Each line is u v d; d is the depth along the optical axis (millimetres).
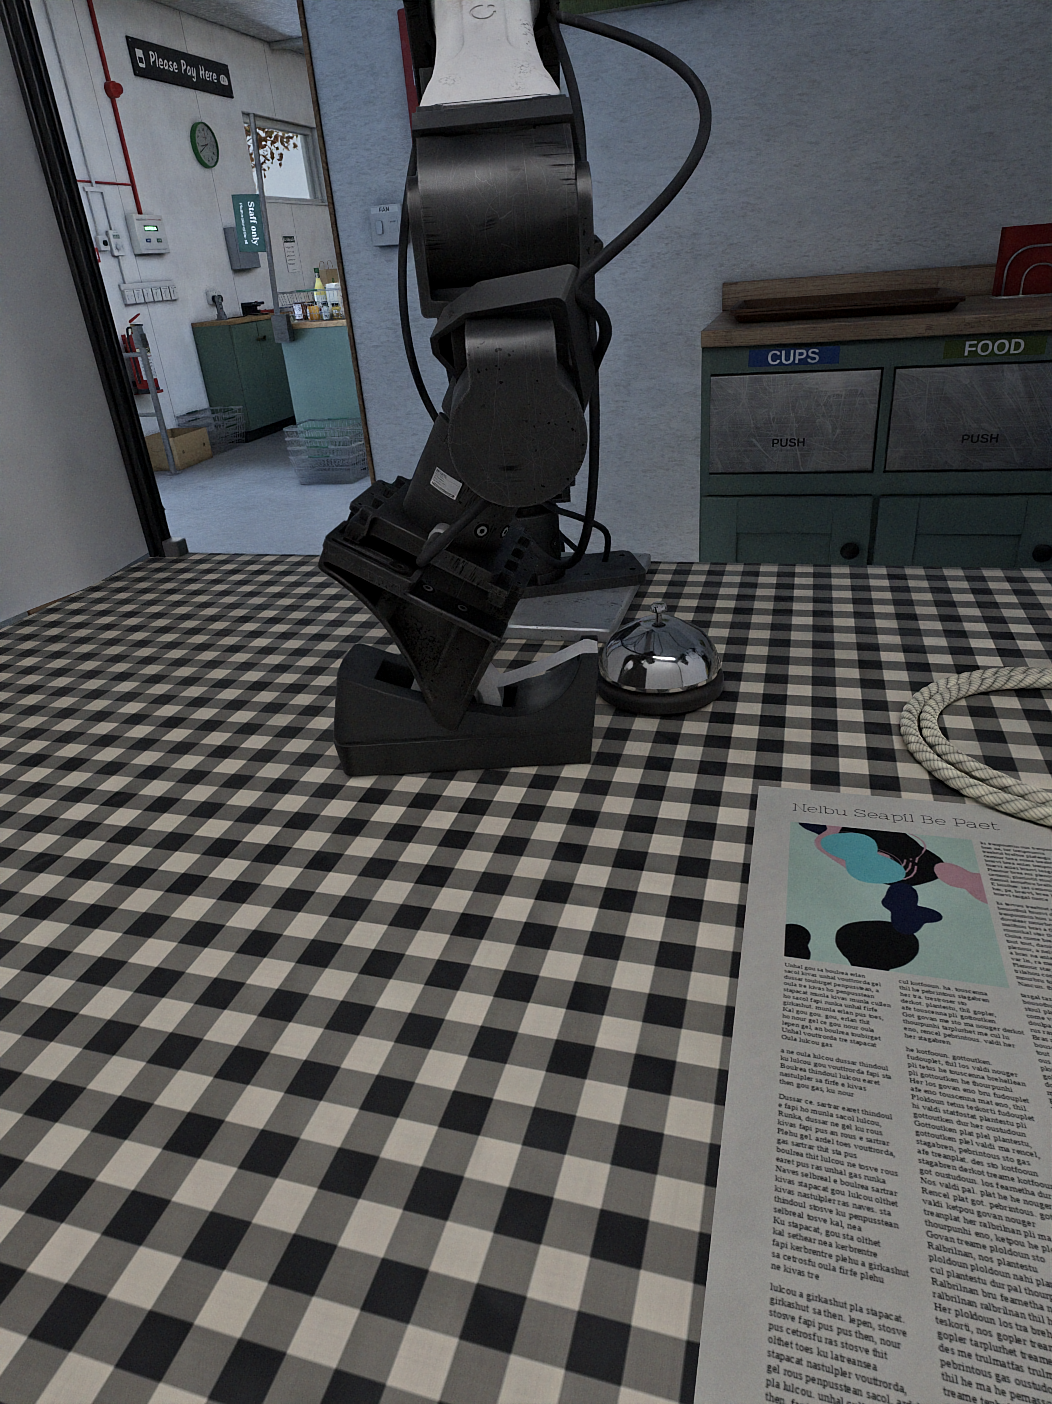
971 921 374
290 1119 311
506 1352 240
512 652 666
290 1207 282
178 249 6499
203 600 831
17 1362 247
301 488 5336
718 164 1902
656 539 2317
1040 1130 286
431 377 2287
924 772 478
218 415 6897
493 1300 252
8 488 809
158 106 6216
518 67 393
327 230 8504
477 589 521
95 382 908
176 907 423
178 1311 256
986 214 1813
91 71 5623
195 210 6655
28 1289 265
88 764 558
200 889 434
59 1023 361
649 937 380
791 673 599
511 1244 266
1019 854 411
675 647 551
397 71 1991
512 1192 281
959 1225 261
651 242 2006
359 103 2042
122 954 396
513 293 351
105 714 622
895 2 1703
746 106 1842
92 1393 238
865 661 607
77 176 5564
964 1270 250
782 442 1679
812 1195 272
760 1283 251
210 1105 319
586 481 2298
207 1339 249
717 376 1659
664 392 2145
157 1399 236
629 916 393
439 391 2298
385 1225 274
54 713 630
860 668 598
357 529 437
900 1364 230
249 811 494
